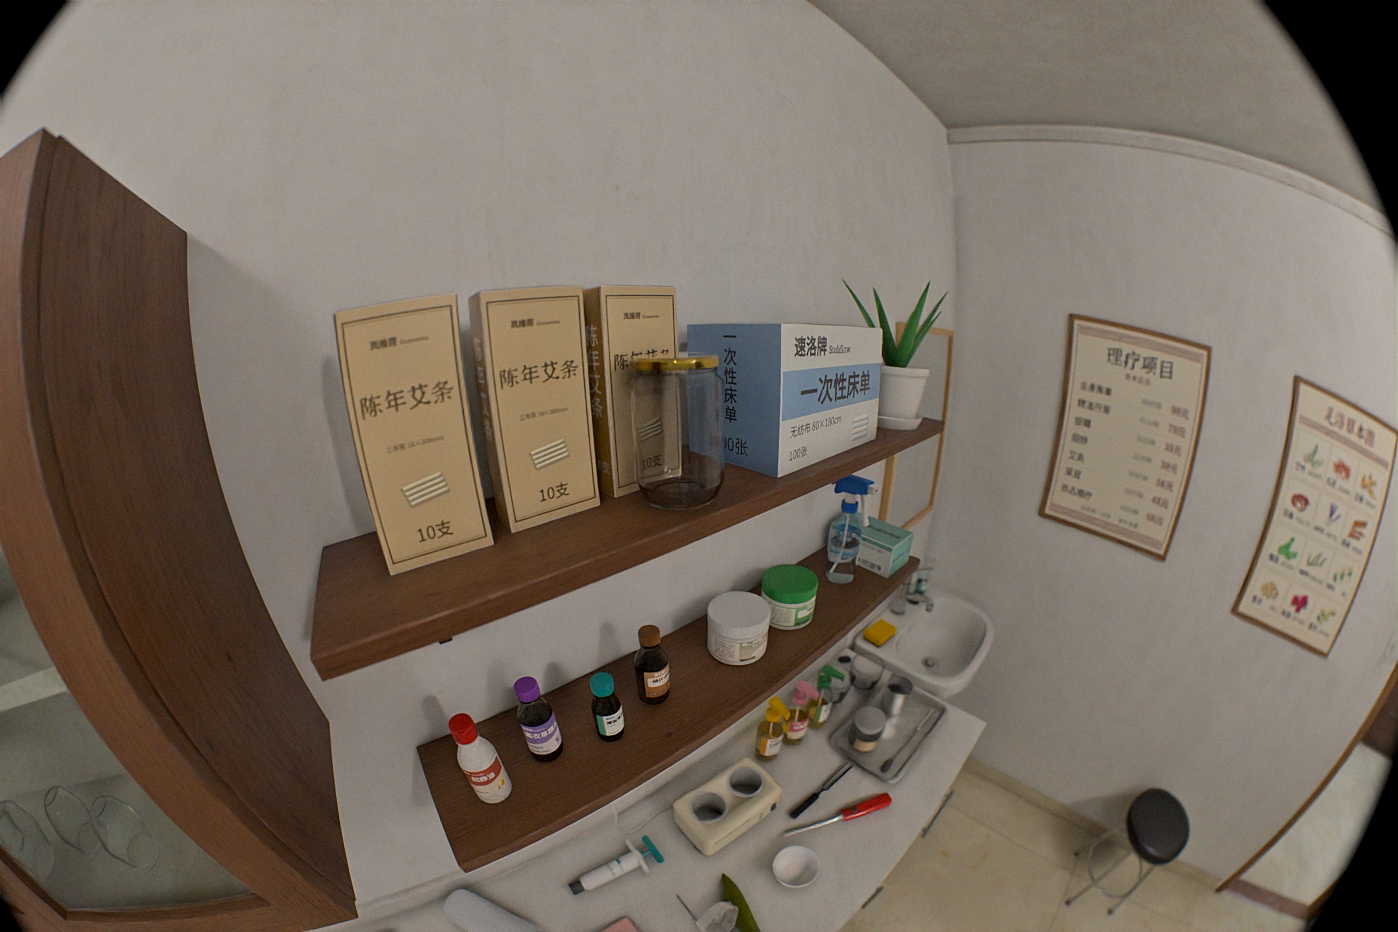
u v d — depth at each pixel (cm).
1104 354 82.2
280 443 31.8
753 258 61.3
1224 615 55.7
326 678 22.6
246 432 29.2
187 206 18.0
